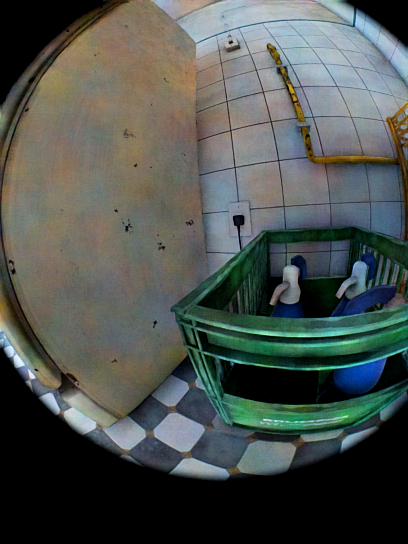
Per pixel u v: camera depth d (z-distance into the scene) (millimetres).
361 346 51
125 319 197
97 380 93
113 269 197
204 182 542
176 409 159
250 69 400
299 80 341
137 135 239
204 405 182
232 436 89
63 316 97
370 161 281
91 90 115
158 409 147
